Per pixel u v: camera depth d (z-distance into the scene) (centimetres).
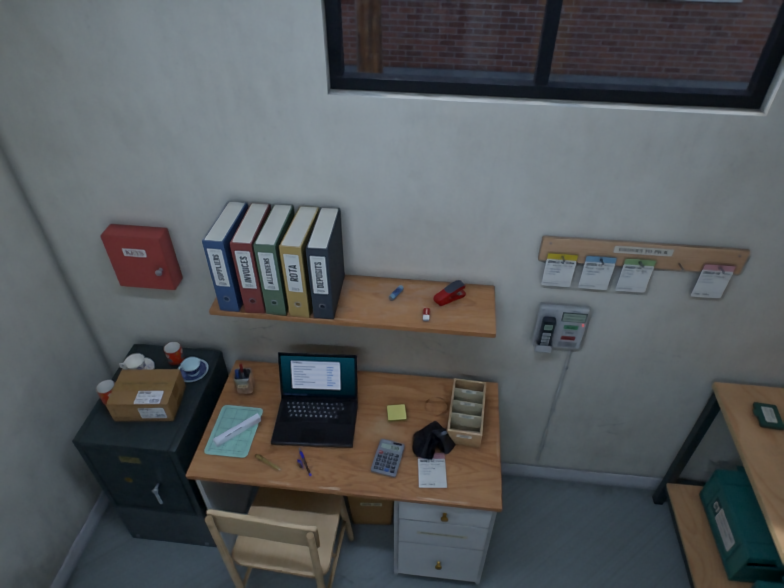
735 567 234.7
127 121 188.8
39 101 187.7
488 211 196.0
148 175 201.9
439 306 207.7
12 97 187.8
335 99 175.8
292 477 214.8
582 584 256.5
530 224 197.5
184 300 241.3
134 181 204.3
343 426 230.6
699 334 221.6
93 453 223.8
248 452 223.0
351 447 224.4
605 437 270.1
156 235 212.4
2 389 210.2
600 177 183.0
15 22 171.3
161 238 212.5
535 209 193.4
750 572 233.1
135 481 234.9
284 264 188.1
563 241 198.4
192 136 189.8
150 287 226.9
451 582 256.9
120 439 220.3
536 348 227.2
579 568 261.8
